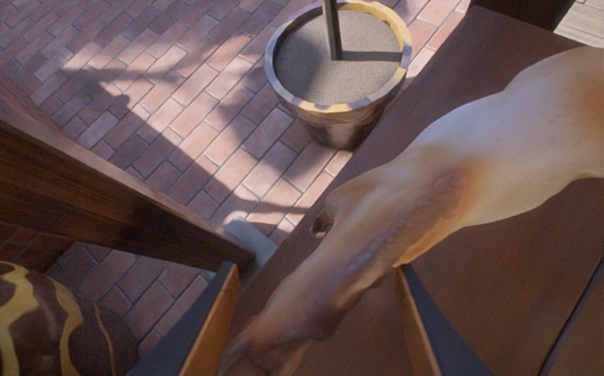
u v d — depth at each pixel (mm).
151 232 534
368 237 89
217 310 85
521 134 107
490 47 336
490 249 264
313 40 992
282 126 1298
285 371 82
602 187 267
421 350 72
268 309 87
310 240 293
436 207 97
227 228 1065
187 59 1531
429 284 262
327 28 838
